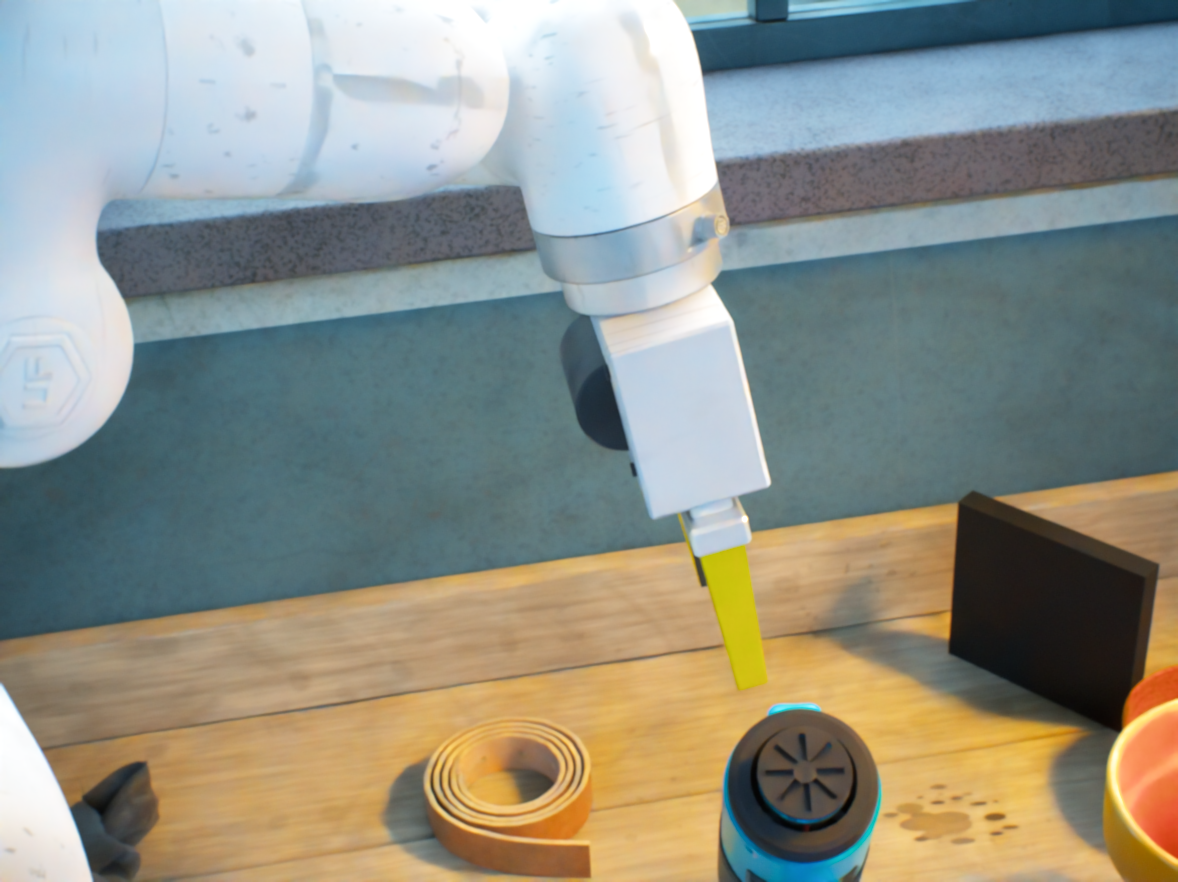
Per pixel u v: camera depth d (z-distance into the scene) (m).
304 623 1.041
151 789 0.967
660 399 0.633
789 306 1.019
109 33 0.501
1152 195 1.026
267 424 0.997
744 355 1.031
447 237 0.927
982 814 0.963
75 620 1.040
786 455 1.072
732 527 0.648
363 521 1.041
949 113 0.975
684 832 0.963
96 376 0.537
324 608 1.041
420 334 0.986
